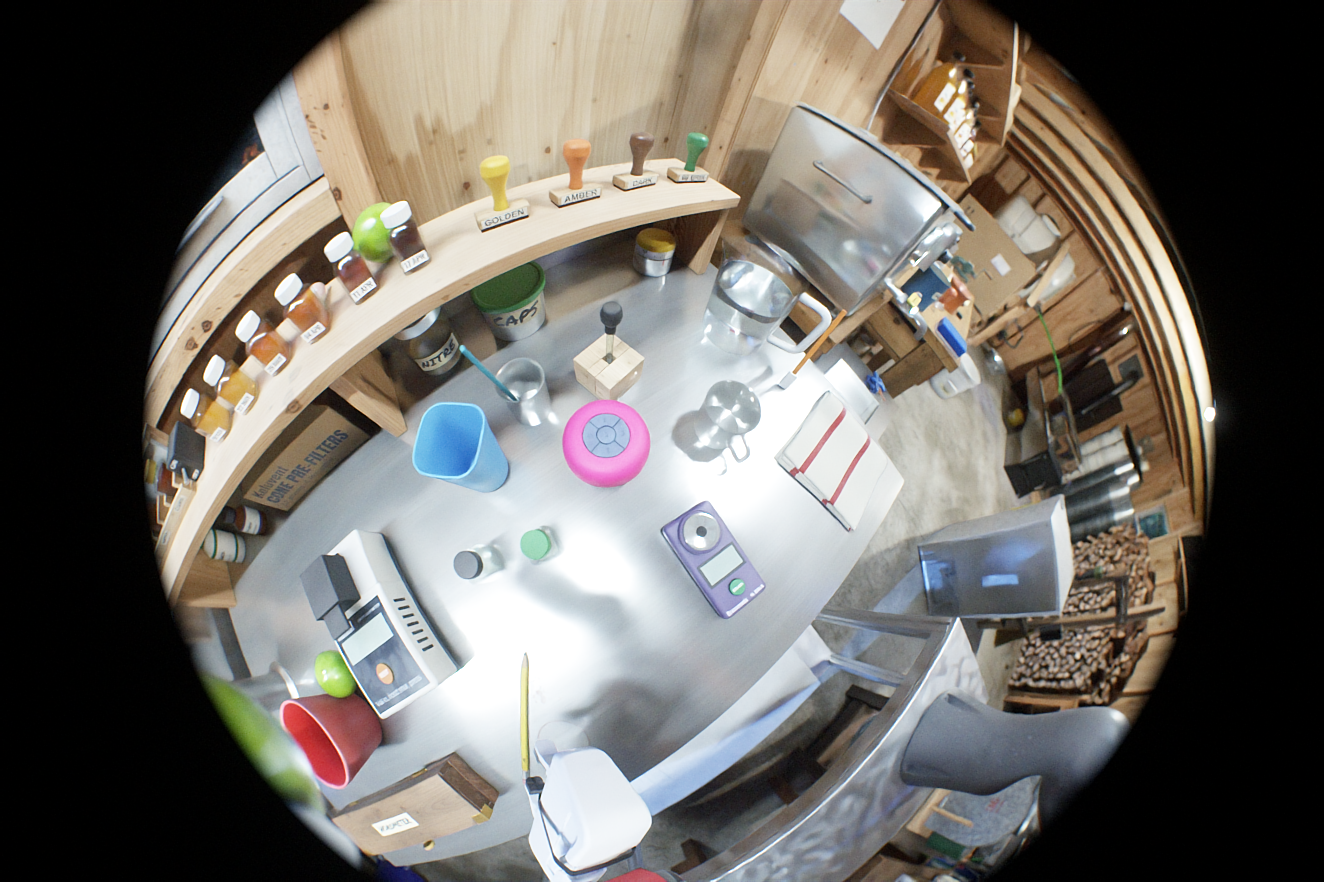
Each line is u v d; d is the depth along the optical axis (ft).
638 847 1.394
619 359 1.057
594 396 1.147
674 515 1.055
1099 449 5.542
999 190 5.638
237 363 0.375
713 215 1.196
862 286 1.354
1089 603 2.890
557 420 1.080
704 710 0.816
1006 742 0.463
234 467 0.255
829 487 1.207
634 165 0.852
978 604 3.199
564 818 0.311
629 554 0.974
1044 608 1.979
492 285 0.972
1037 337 7.726
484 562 0.848
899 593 4.286
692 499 1.090
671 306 1.398
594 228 0.817
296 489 0.620
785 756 2.924
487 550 0.865
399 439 0.896
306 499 0.672
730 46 0.753
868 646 3.826
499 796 0.497
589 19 0.416
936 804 0.907
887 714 1.124
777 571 1.059
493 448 0.790
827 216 1.245
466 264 0.649
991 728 0.623
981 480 6.025
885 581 4.312
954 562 3.828
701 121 1.235
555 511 0.968
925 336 2.180
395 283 0.580
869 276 1.287
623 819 0.299
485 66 0.422
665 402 1.204
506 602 0.821
